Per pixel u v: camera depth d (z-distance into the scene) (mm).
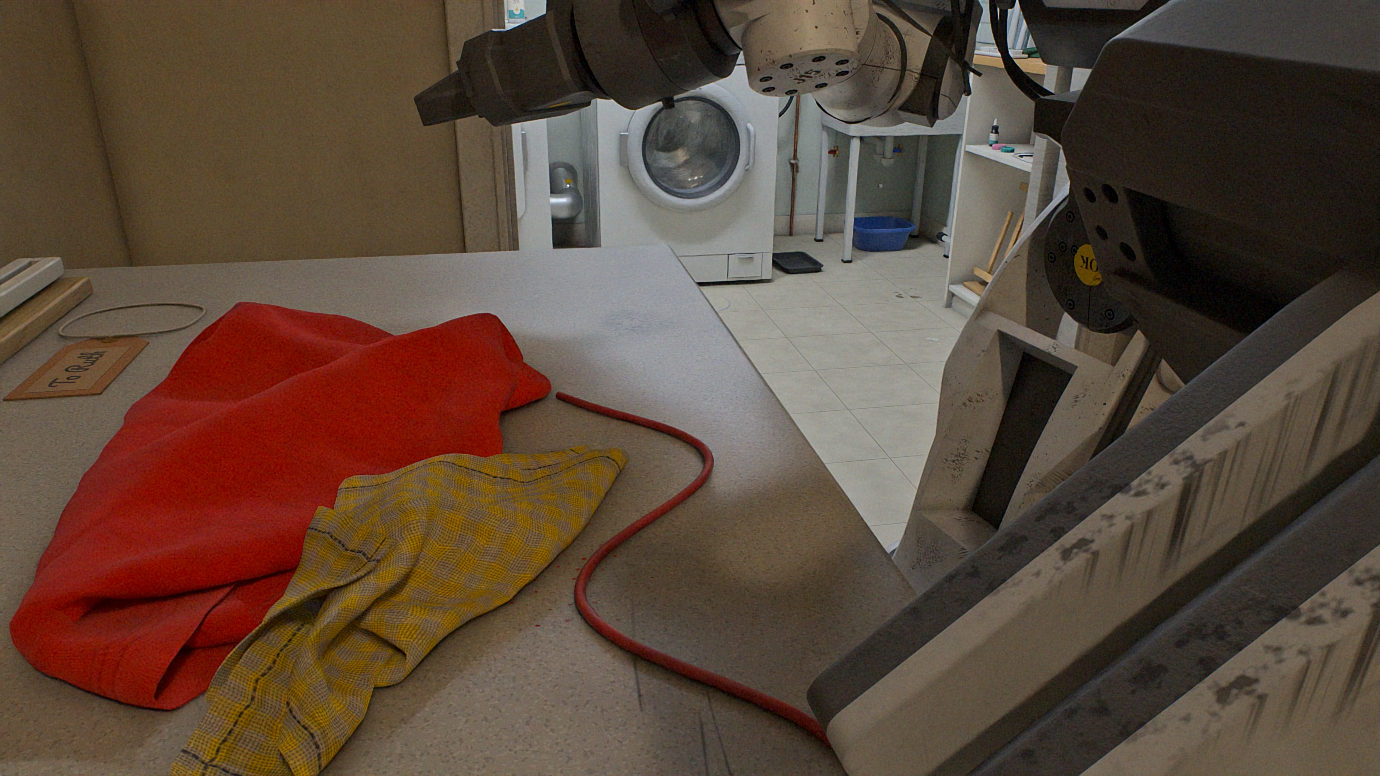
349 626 290
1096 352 1661
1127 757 58
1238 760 57
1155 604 73
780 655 293
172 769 233
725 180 3587
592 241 3943
